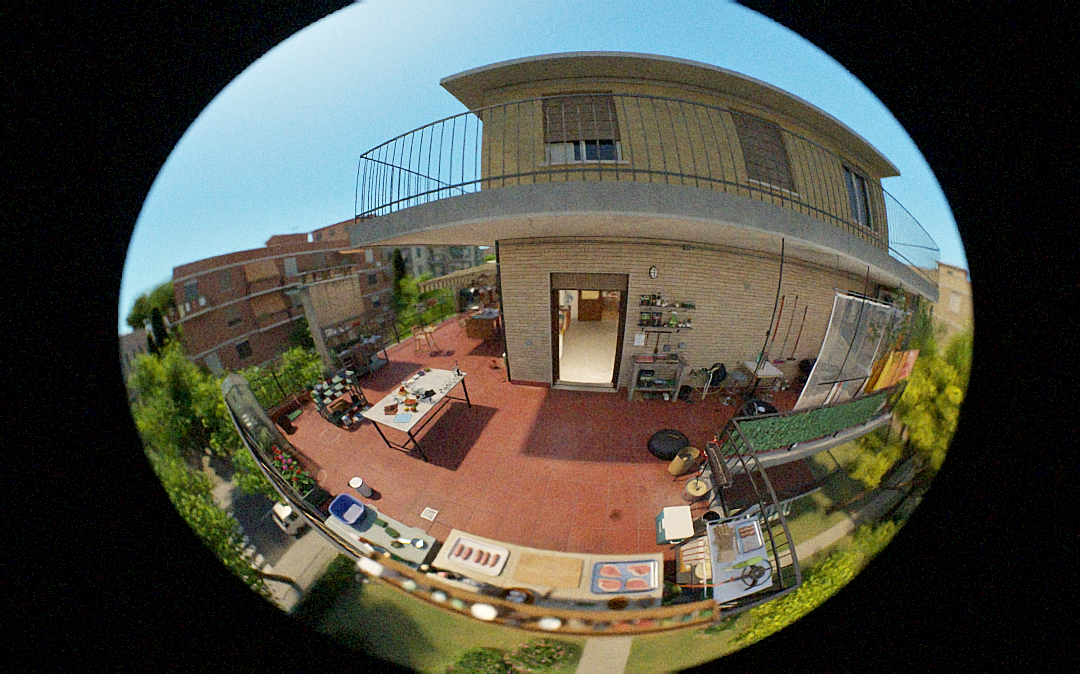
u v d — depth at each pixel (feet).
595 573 2.160
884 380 3.475
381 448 8.181
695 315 10.756
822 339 8.991
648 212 4.258
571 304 28.306
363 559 0.934
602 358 17.922
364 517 2.914
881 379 3.560
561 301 22.903
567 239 10.687
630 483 6.861
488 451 8.870
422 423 10.400
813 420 5.136
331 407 10.049
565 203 4.533
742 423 5.847
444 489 6.578
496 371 16.248
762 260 8.775
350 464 6.724
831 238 3.001
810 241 3.322
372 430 9.278
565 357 18.329
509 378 14.730
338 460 6.719
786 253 6.942
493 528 5.090
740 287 9.639
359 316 15.374
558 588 1.846
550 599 1.569
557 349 14.127
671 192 3.955
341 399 10.863
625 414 11.157
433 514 5.357
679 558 2.988
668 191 3.962
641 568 2.081
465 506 5.919
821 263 6.792
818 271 7.768
